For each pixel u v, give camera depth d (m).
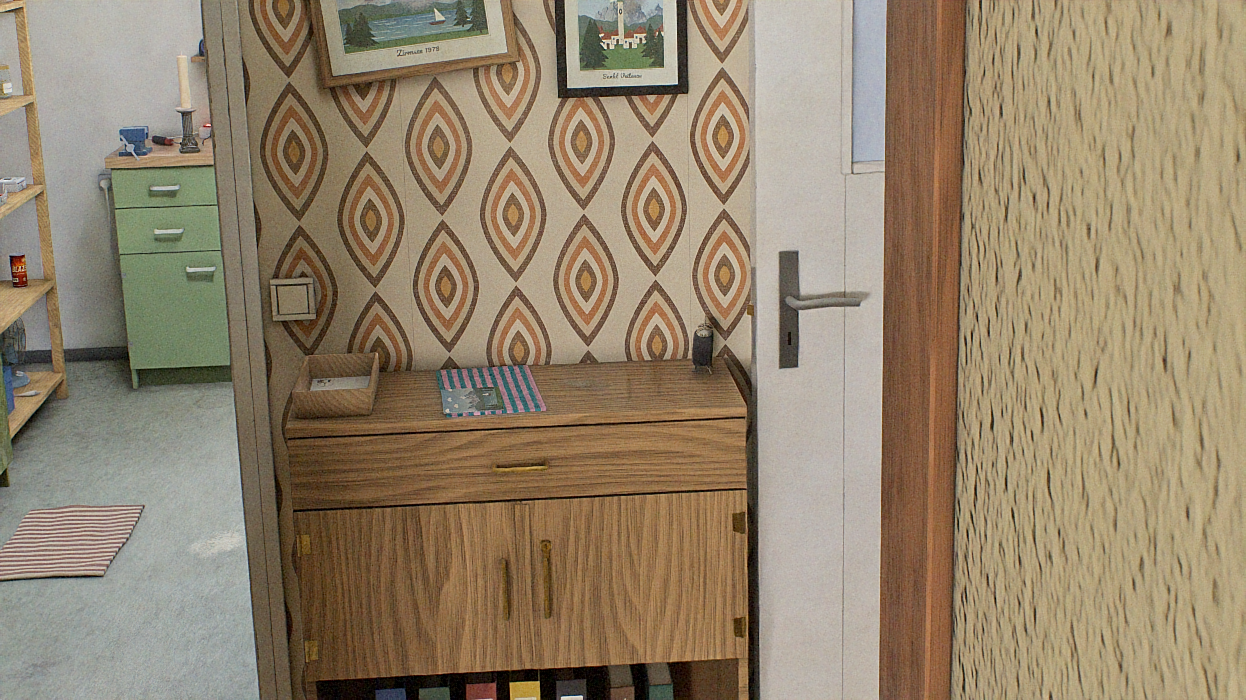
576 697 3.233
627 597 3.165
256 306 3.319
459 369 3.361
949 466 1.317
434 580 3.131
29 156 6.876
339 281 3.329
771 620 3.365
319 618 3.133
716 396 3.154
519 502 3.106
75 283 7.012
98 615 4.565
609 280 3.366
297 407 3.080
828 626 3.394
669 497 3.124
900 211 1.376
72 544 5.053
